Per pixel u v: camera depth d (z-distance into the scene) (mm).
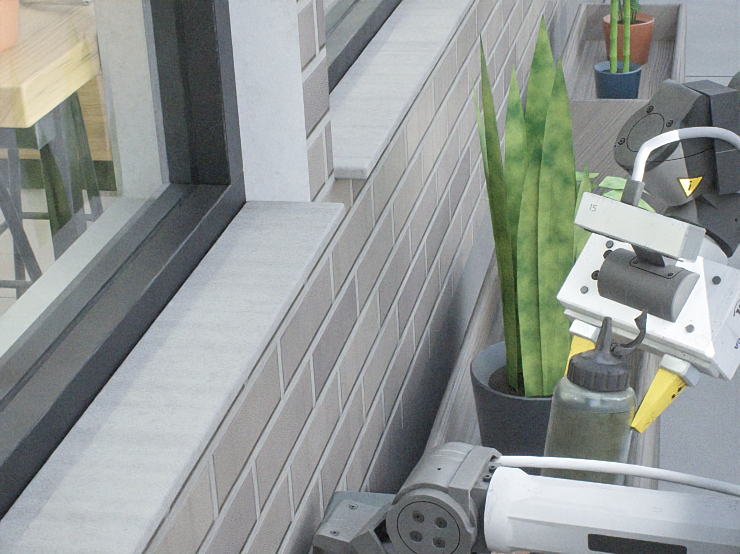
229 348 1229
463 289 2526
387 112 1772
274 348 1413
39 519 1010
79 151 2688
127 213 1522
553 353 1832
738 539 935
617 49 3587
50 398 1098
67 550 975
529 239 1767
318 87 1538
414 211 2073
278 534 1451
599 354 1093
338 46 1927
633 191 1089
